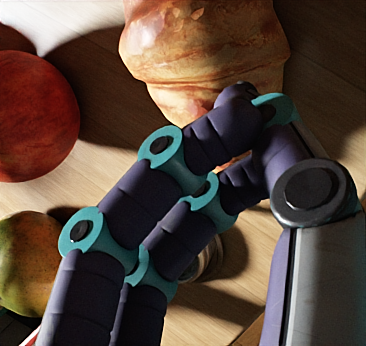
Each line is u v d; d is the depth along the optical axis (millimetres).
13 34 226
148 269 107
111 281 94
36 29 215
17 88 184
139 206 98
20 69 188
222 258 230
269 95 103
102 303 89
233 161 168
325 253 71
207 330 277
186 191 105
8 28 226
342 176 77
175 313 286
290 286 70
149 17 132
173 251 110
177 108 156
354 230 74
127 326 101
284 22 150
